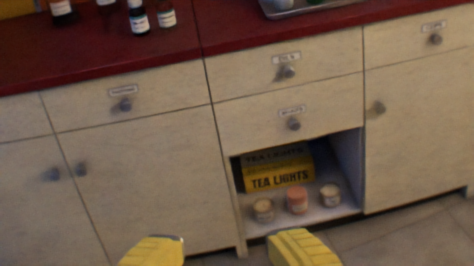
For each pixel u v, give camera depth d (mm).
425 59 1584
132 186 1626
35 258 1716
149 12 1645
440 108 1683
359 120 1646
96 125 1506
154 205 1675
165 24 1506
